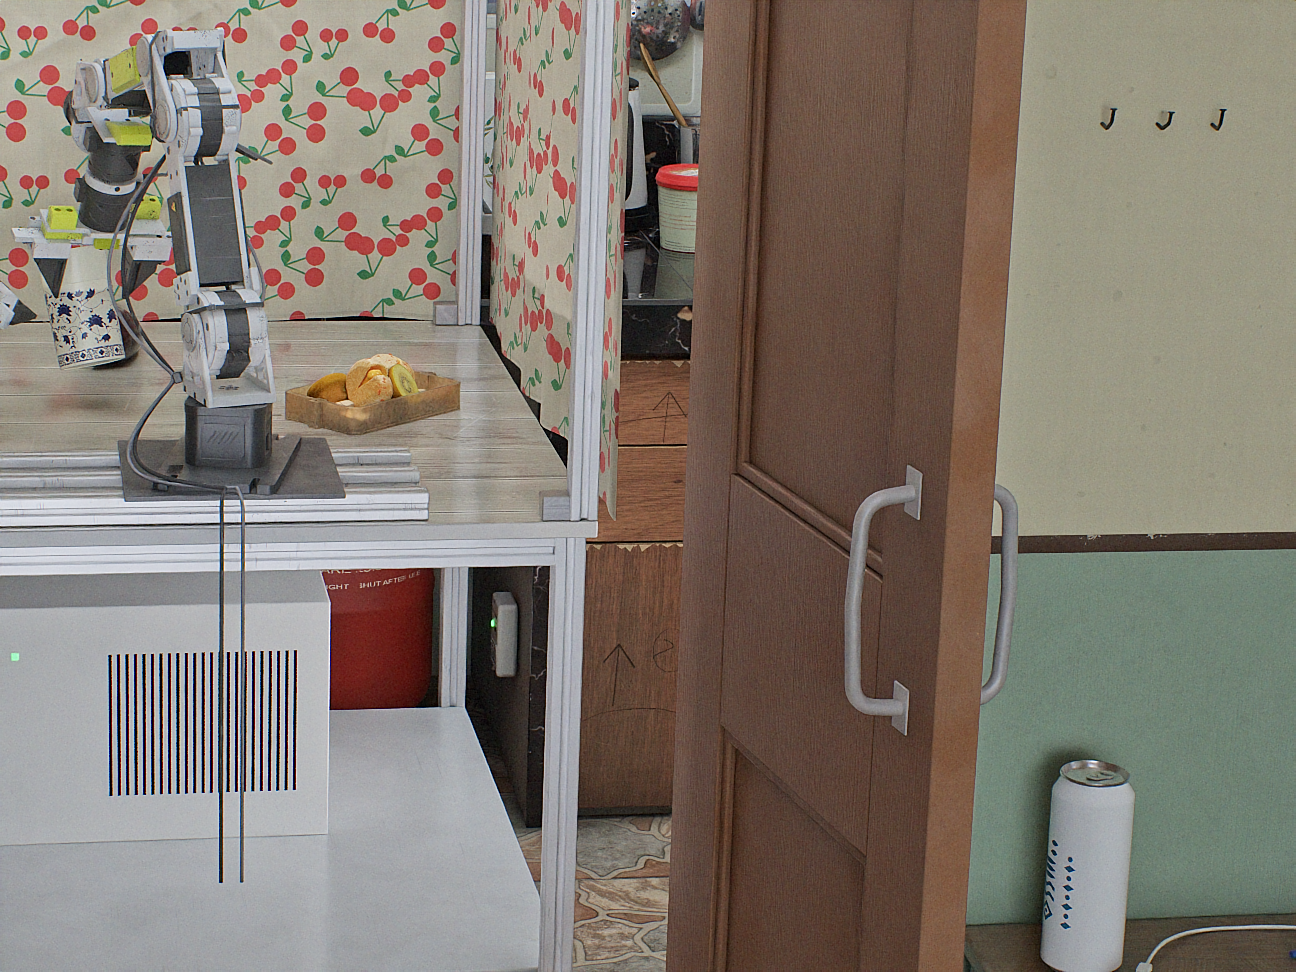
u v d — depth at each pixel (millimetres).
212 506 3441
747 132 2422
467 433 3843
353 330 4334
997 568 2666
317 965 3667
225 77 3527
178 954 3682
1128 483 2667
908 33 2169
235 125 3493
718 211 2481
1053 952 2644
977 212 2081
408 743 4366
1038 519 2661
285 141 4315
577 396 3468
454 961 3691
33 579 4007
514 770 4841
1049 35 2555
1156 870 2764
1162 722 2728
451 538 3485
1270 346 2656
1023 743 2712
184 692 3960
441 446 3782
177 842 4001
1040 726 2710
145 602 3936
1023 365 2624
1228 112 2597
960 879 2207
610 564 4646
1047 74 2563
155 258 3850
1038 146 2577
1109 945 2635
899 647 2213
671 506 4639
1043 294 2611
